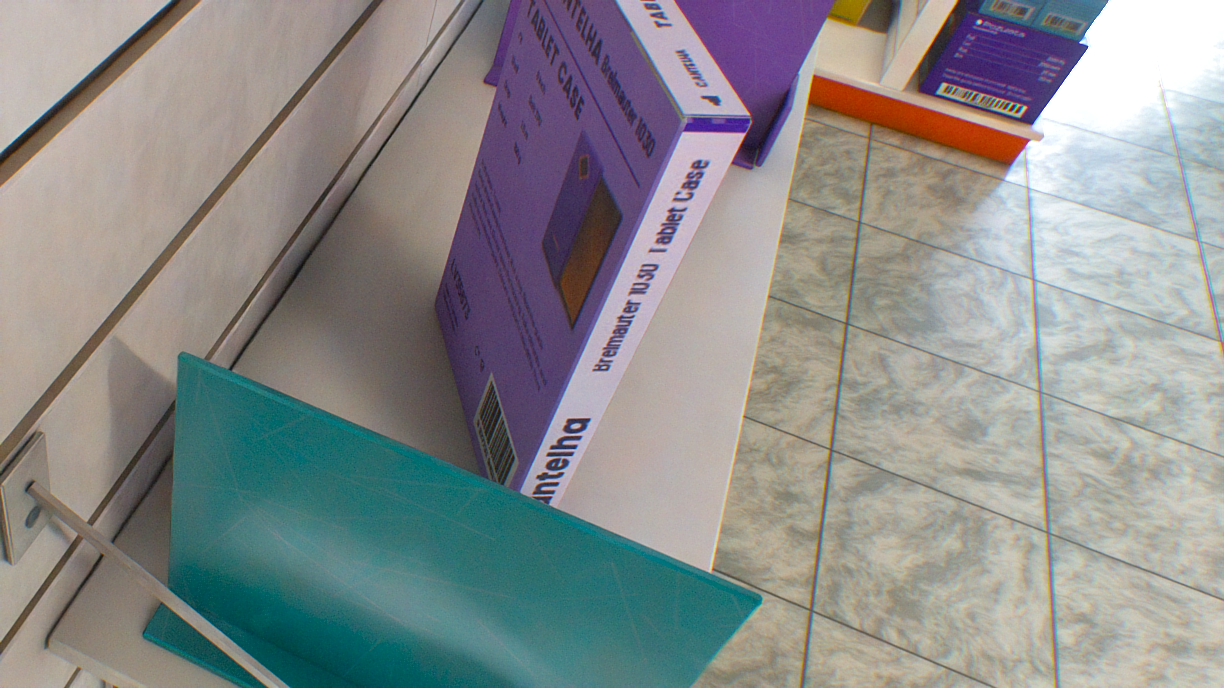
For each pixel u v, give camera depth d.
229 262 0.470
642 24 0.350
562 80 0.403
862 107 2.470
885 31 2.583
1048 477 1.787
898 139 2.446
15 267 0.292
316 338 0.551
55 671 0.461
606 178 0.366
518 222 0.449
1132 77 2.730
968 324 2.032
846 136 2.437
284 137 0.476
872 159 2.383
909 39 2.322
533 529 0.312
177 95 0.349
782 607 1.572
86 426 0.386
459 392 0.530
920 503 1.727
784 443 1.790
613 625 0.324
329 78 0.507
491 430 0.483
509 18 0.710
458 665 0.377
